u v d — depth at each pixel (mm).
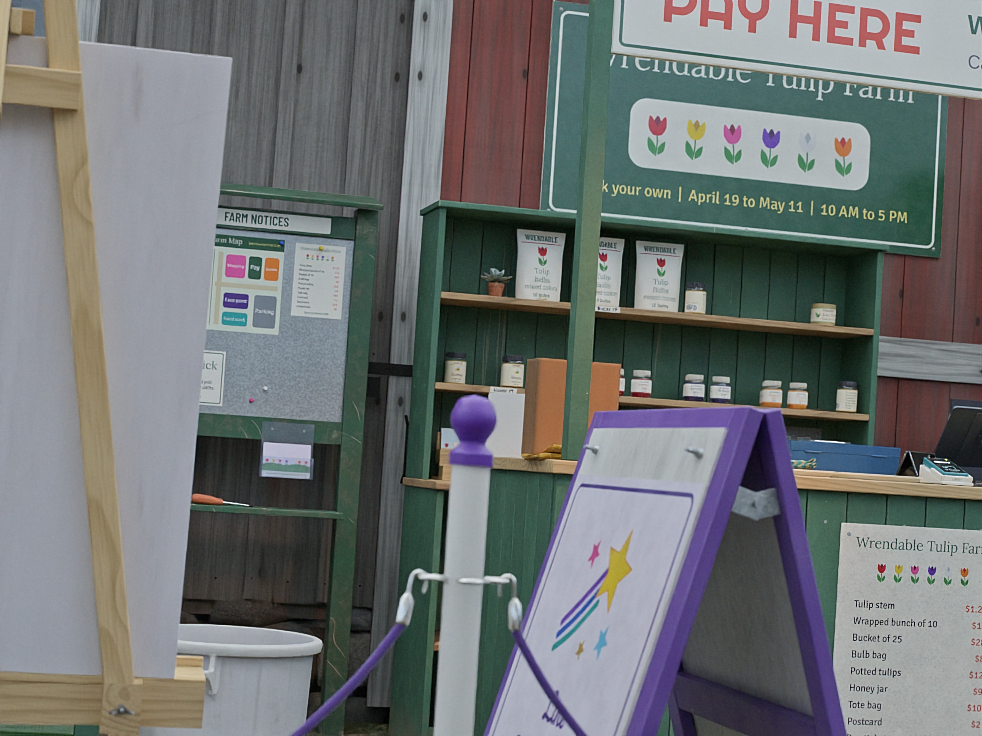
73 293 2279
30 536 2337
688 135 6612
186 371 2346
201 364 2349
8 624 2349
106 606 2353
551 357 6220
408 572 5940
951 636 4356
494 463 4607
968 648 4366
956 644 4358
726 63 4263
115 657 2366
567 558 2558
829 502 4297
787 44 4301
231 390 5950
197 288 2332
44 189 2270
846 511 4313
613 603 2318
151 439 2351
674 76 6607
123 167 2287
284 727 4013
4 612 2345
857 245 6219
